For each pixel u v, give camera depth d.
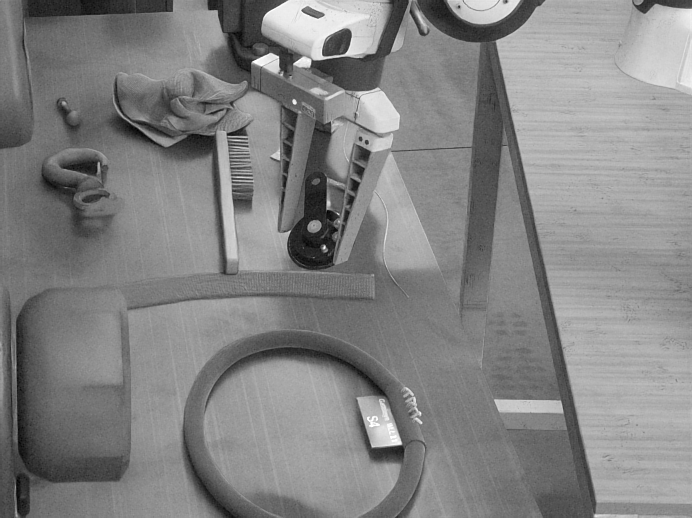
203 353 1.717
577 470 1.652
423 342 1.747
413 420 1.595
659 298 1.832
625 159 2.095
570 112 2.198
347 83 1.501
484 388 1.683
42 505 1.511
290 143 1.578
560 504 2.888
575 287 1.844
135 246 1.885
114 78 2.157
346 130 2.132
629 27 2.297
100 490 1.531
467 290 2.742
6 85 0.868
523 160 2.084
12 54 0.872
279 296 1.810
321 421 1.629
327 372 1.697
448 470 1.573
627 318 1.797
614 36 2.403
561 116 2.187
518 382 3.182
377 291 1.825
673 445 1.616
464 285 2.737
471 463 1.583
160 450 1.583
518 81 2.270
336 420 1.631
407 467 1.547
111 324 0.610
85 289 0.633
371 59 1.483
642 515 1.557
